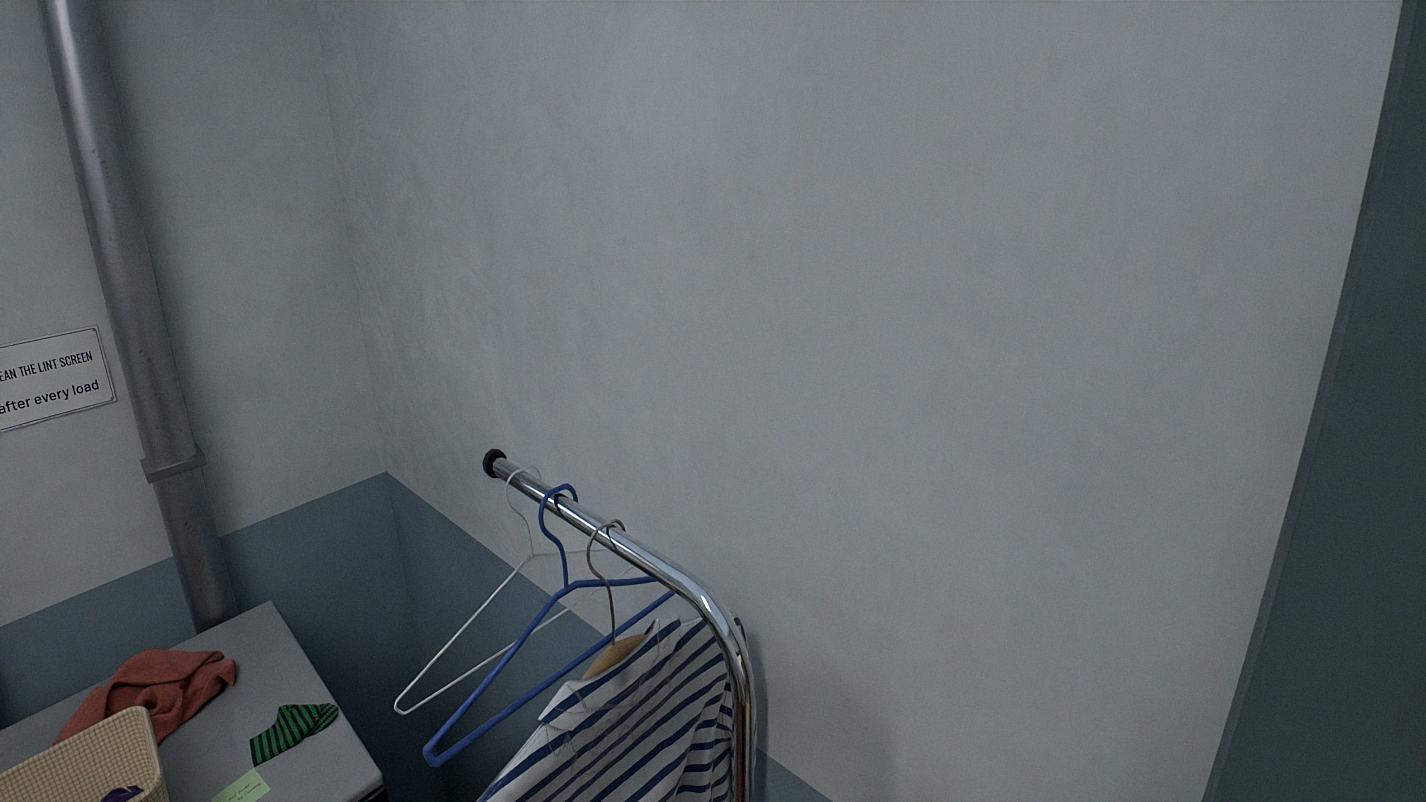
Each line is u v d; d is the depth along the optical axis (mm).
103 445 1318
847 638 797
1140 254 495
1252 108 426
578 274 1005
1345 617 343
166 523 1377
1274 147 422
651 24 787
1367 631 337
